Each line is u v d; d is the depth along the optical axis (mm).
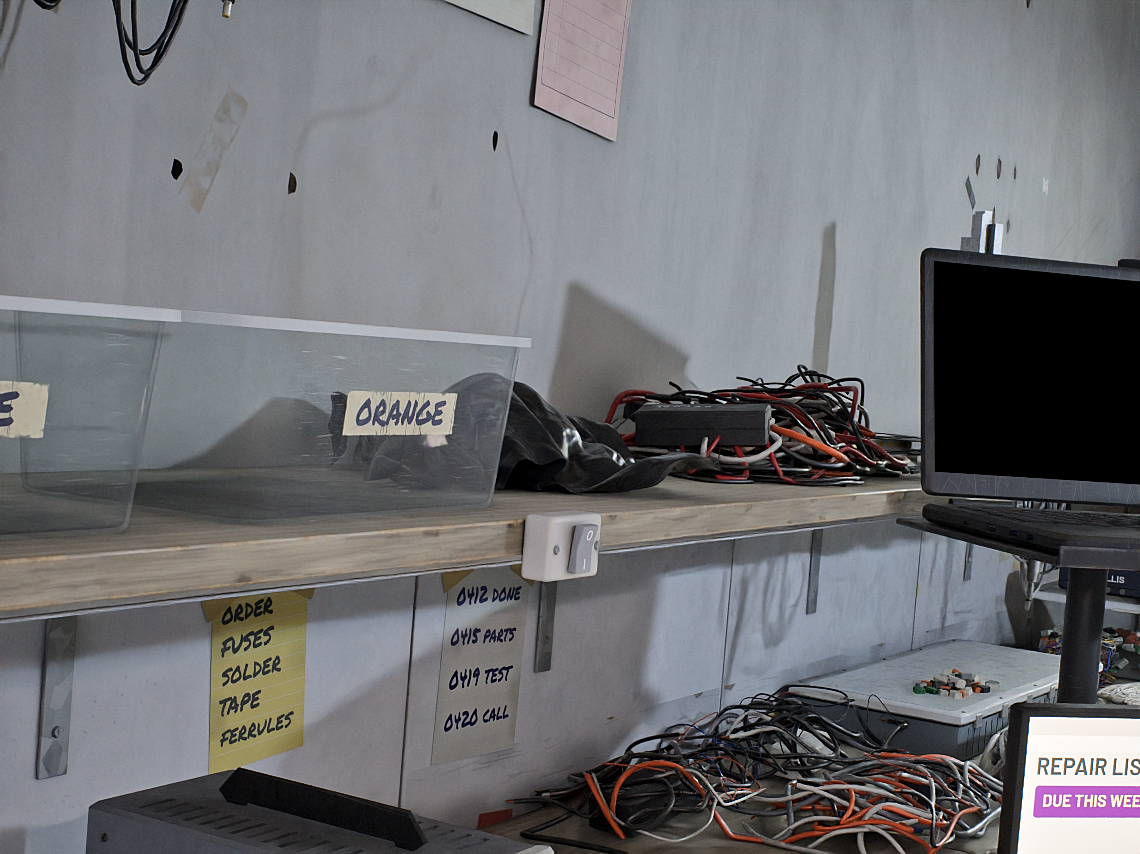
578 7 1645
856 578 2336
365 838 1036
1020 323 1644
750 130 1973
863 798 1720
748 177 1980
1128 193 3323
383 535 972
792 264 2098
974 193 2609
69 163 1150
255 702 1341
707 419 1586
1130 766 1561
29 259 1130
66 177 1149
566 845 1592
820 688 2008
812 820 1644
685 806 1644
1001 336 1636
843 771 1780
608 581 1780
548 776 1716
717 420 1584
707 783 1636
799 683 2160
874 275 2314
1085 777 1549
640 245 1789
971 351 1625
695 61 1851
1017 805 1533
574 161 1669
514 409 1308
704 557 1955
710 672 1994
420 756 1531
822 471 1615
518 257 1604
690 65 1843
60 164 1144
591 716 1776
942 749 2052
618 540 1194
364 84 1397
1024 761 1532
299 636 1378
